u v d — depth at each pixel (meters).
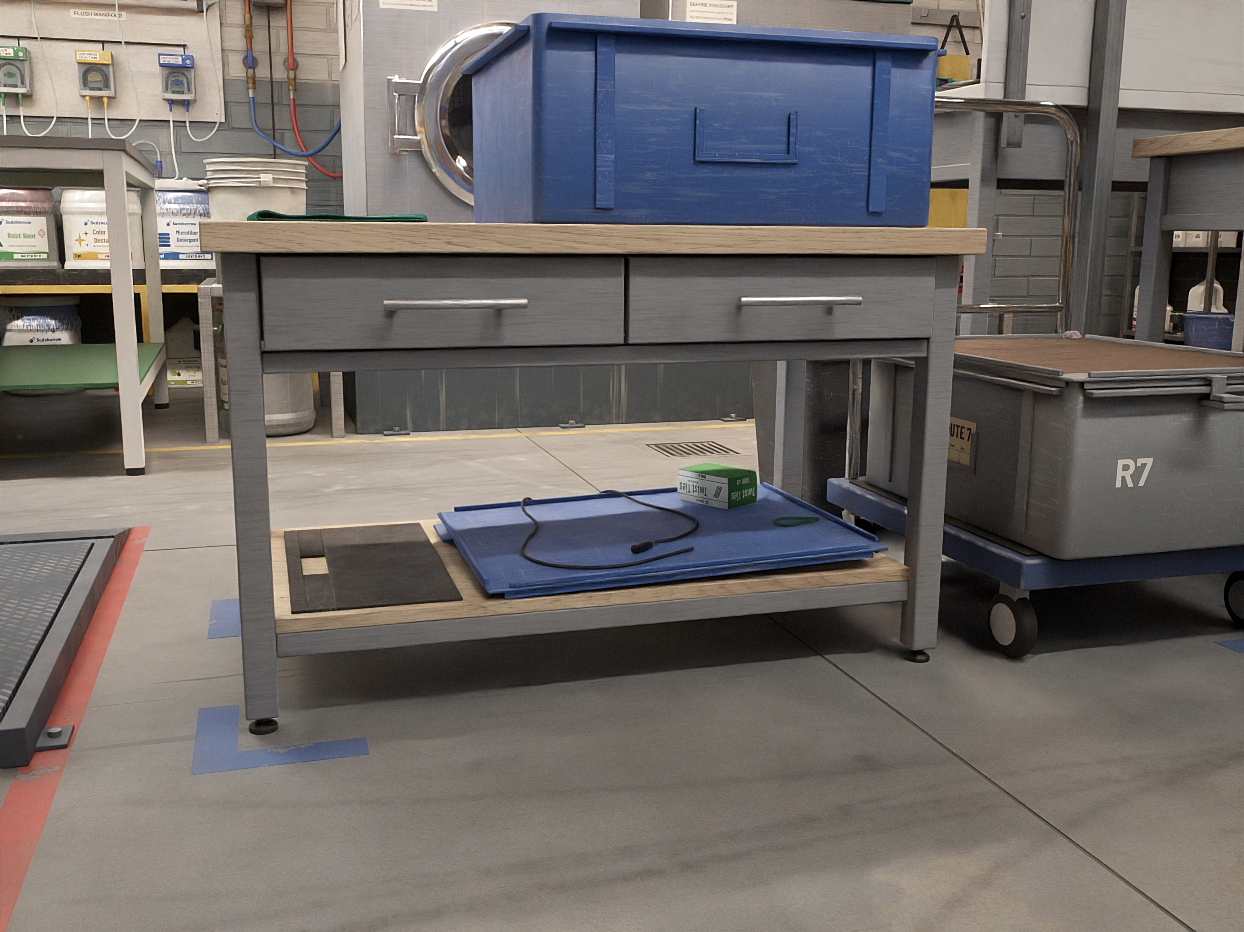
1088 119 2.298
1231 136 2.052
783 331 1.537
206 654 1.722
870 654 1.741
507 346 1.466
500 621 1.528
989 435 1.763
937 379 1.628
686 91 1.478
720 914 1.068
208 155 4.808
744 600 1.625
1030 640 1.687
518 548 1.716
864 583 1.677
